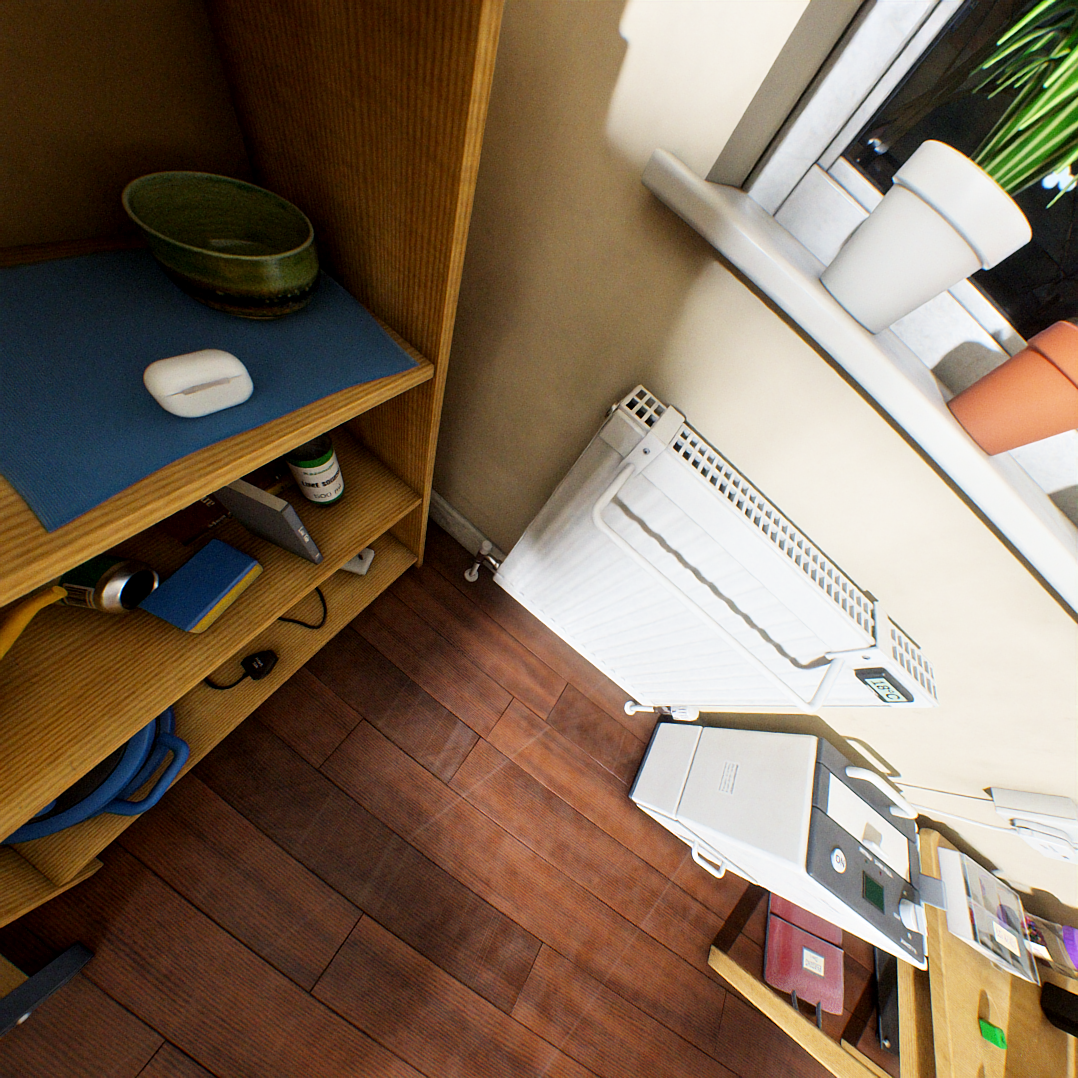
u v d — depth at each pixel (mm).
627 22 220
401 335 349
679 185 240
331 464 447
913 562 356
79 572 321
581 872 759
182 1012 456
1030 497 281
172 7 212
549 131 285
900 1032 498
